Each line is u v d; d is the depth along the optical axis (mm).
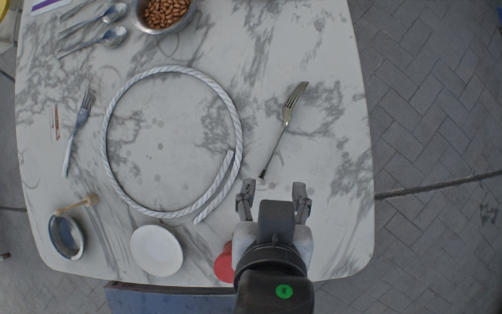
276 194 435
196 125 444
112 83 458
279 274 148
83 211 481
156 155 454
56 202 490
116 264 479
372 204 418
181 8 417
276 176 433
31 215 505
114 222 473
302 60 418
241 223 204
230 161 440
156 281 470
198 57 437
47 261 508
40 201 497
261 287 134
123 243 473
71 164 479
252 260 162
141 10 411
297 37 417
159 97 448
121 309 496
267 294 131
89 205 449
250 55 427
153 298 483
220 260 379
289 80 423
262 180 436
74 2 462
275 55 423
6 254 1425
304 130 424
